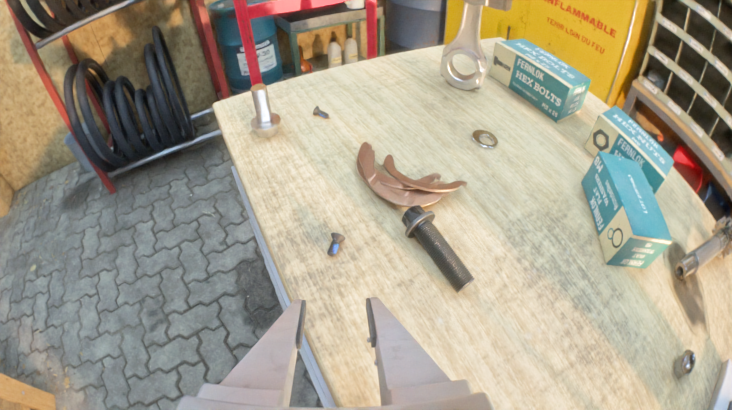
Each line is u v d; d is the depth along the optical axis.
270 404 0.086
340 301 0.203
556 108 0.282
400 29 1.831
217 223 1.475
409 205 0.234
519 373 0.141
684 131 0.466
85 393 0.955
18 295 1.308
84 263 1.411
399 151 0.292
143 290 1.271
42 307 1.248
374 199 0.258
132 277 1.324
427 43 1.780
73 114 1.259
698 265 0.099
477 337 0.166
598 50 0.733
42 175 2.012
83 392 0.956
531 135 0.282
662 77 0.579
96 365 1.040
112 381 0.992
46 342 1.114
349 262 0.222
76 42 1.537
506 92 0.343
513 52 0.314
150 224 1.528
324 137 0.321
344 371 0.171
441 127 0.308
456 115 0.320
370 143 0.305
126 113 1.439
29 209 1.792
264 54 1.680
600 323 0.139
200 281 1.279
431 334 0.176
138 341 1.109
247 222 1.451
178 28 1.747
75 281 1.342
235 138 0.342
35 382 0.972
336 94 0.375
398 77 0.389
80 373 1.014
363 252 0.226
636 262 0.147
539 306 0.166
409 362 0.100
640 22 0.526
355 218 0.248
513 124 0.298
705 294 0.089
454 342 0.168
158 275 1.317
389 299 0.198
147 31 1.684
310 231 0.246
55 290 1.313
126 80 1.608
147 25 1.658
